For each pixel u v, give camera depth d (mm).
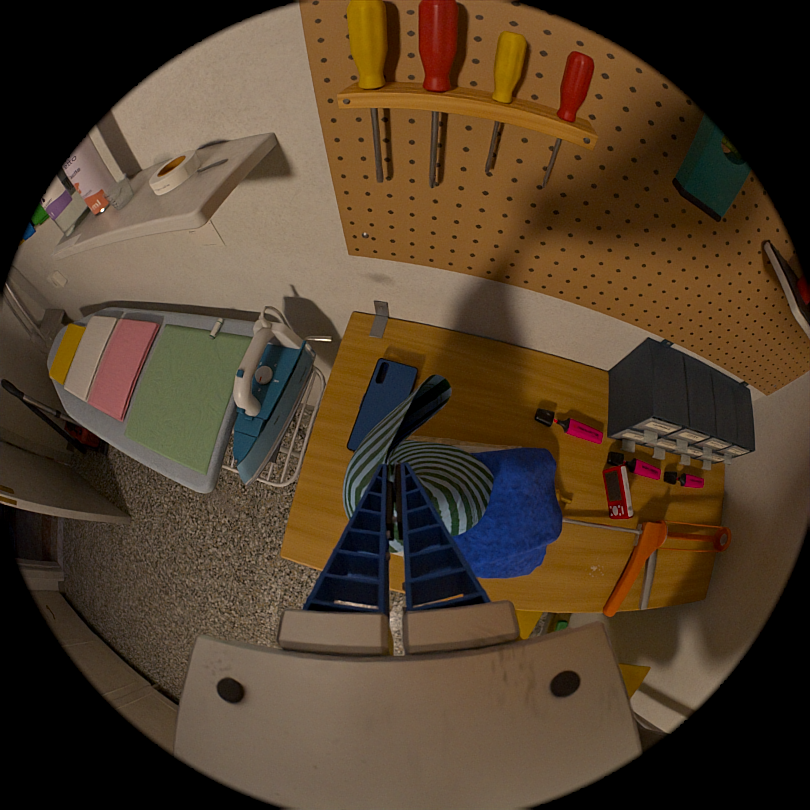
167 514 1353
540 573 461
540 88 145
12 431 795
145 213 216
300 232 419
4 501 394
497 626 64
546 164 221
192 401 599
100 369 615
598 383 556
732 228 163
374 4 75
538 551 446
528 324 514
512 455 456
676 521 434
